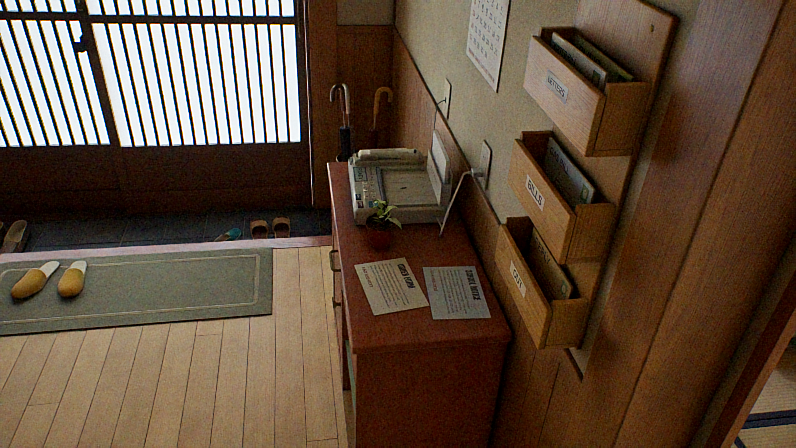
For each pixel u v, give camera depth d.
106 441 2.111
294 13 3.018
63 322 2.567
